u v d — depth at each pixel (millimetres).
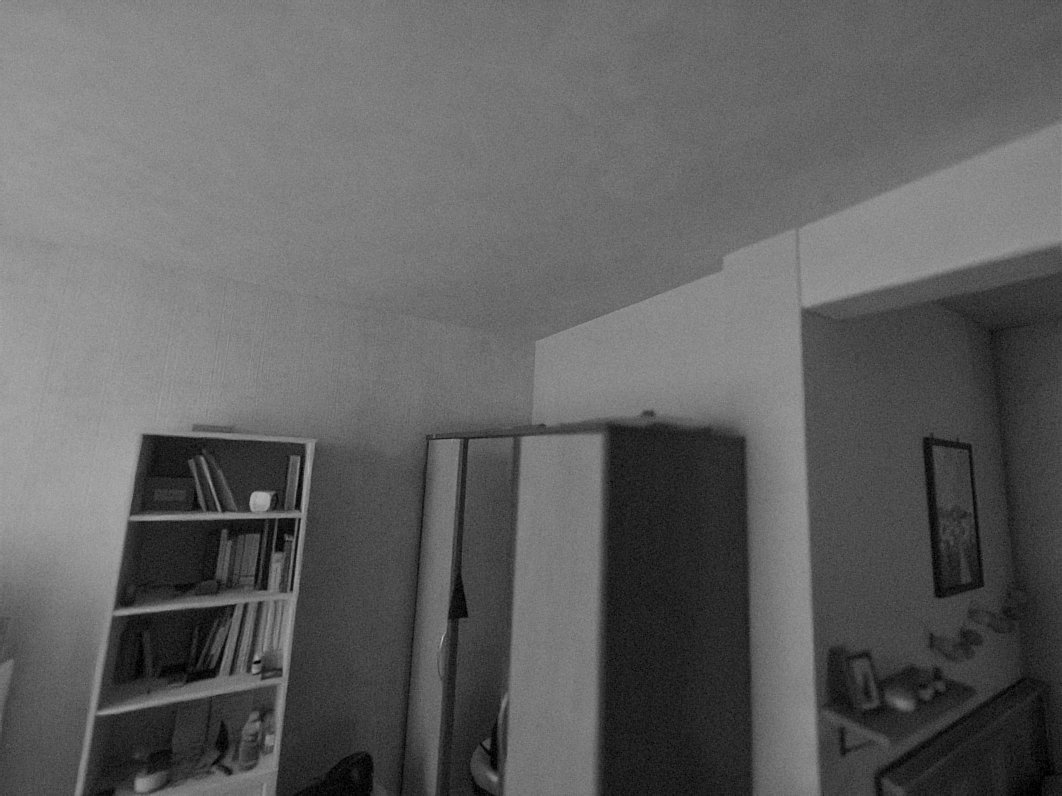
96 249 1851
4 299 1719
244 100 1013
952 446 1855
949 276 1117
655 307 2050
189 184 1353
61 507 1743
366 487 2322
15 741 1624
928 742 1539
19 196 1469
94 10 818
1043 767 1955
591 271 1829
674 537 1274
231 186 1353
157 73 951
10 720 1623
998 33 779
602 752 1081
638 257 1685
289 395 2182
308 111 1037
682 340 1893
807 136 1039
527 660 1392
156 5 803
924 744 1523
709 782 1251
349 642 2211
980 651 1847
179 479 1768
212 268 1991
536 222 1473
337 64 907
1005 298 1895
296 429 2183
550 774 1234
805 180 1195
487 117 1029
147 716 1790
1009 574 2112
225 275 2066
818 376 1404
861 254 1254
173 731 1825
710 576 1335
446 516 2097
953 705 1301
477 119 1036
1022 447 2173
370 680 2243
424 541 2317
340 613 2203
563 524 1312
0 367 1696
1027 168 989
